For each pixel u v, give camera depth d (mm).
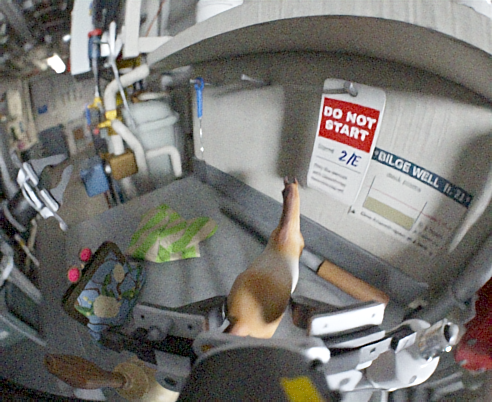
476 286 72
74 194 1865
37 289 689
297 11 85
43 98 2027
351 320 70
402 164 163
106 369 111
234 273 274
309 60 193
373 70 144
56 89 2206
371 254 231
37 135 2055
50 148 2434
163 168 750
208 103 376
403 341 51
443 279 306
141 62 1122
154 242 287
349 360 51
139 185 712
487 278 61
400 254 195
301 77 213
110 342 58
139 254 267
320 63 185
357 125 160
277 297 125
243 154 359
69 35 261
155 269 264
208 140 429
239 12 115
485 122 65
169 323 70
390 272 209
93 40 277
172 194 451
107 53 340
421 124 130
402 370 51
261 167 338
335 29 96
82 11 218
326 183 215
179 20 654
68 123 2806
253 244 328
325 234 282
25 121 1414
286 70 222
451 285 110
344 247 262
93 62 320
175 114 725
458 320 115
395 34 65
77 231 303
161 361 54
